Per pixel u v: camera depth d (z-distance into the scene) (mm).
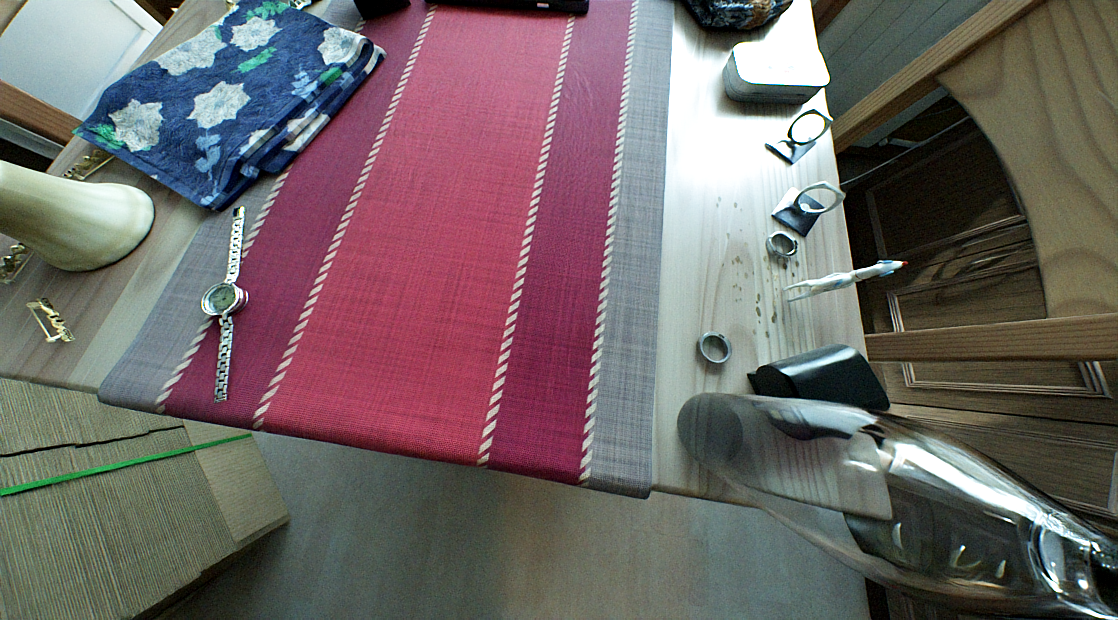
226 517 662
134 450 608
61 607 432
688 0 278
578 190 222
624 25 278
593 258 206
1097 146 182
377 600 735
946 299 731
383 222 210
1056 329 183
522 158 230
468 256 204
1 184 157
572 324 192
